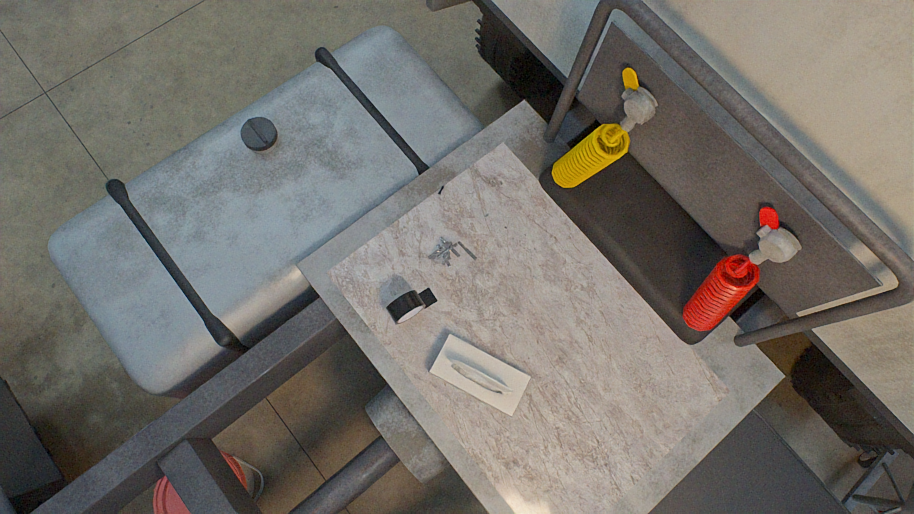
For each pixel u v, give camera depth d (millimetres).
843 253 1053
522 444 1476
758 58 1101
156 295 1577
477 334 1550
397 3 3032
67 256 1602
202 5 2967
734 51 1135
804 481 1623
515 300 1582
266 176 1692
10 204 2618
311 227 1655
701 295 1366
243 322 1595
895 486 2173
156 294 1578
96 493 1413
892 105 951
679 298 1557
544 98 2915
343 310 1551
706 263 1589
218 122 2786
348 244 1604
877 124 992
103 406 2395
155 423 1466
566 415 1502
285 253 1629
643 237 1601
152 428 1462
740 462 1628
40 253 2562
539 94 2852
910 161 986
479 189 1669
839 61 976
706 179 1231
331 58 1812
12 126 2726
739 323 1618
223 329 1560
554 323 1569
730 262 1251
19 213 2608
